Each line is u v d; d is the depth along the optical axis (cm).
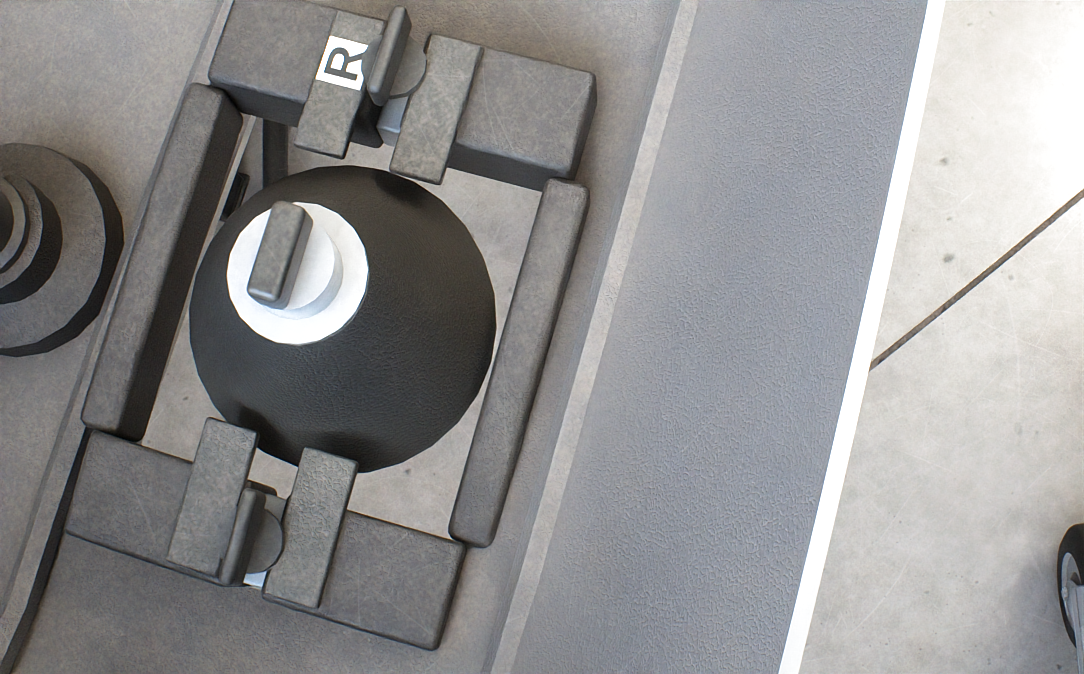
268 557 36.5
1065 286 133.9
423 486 129.0
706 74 40.5
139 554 37.1
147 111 45.5
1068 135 137.9
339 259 35.2
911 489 128.9
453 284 39.5
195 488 37.2
